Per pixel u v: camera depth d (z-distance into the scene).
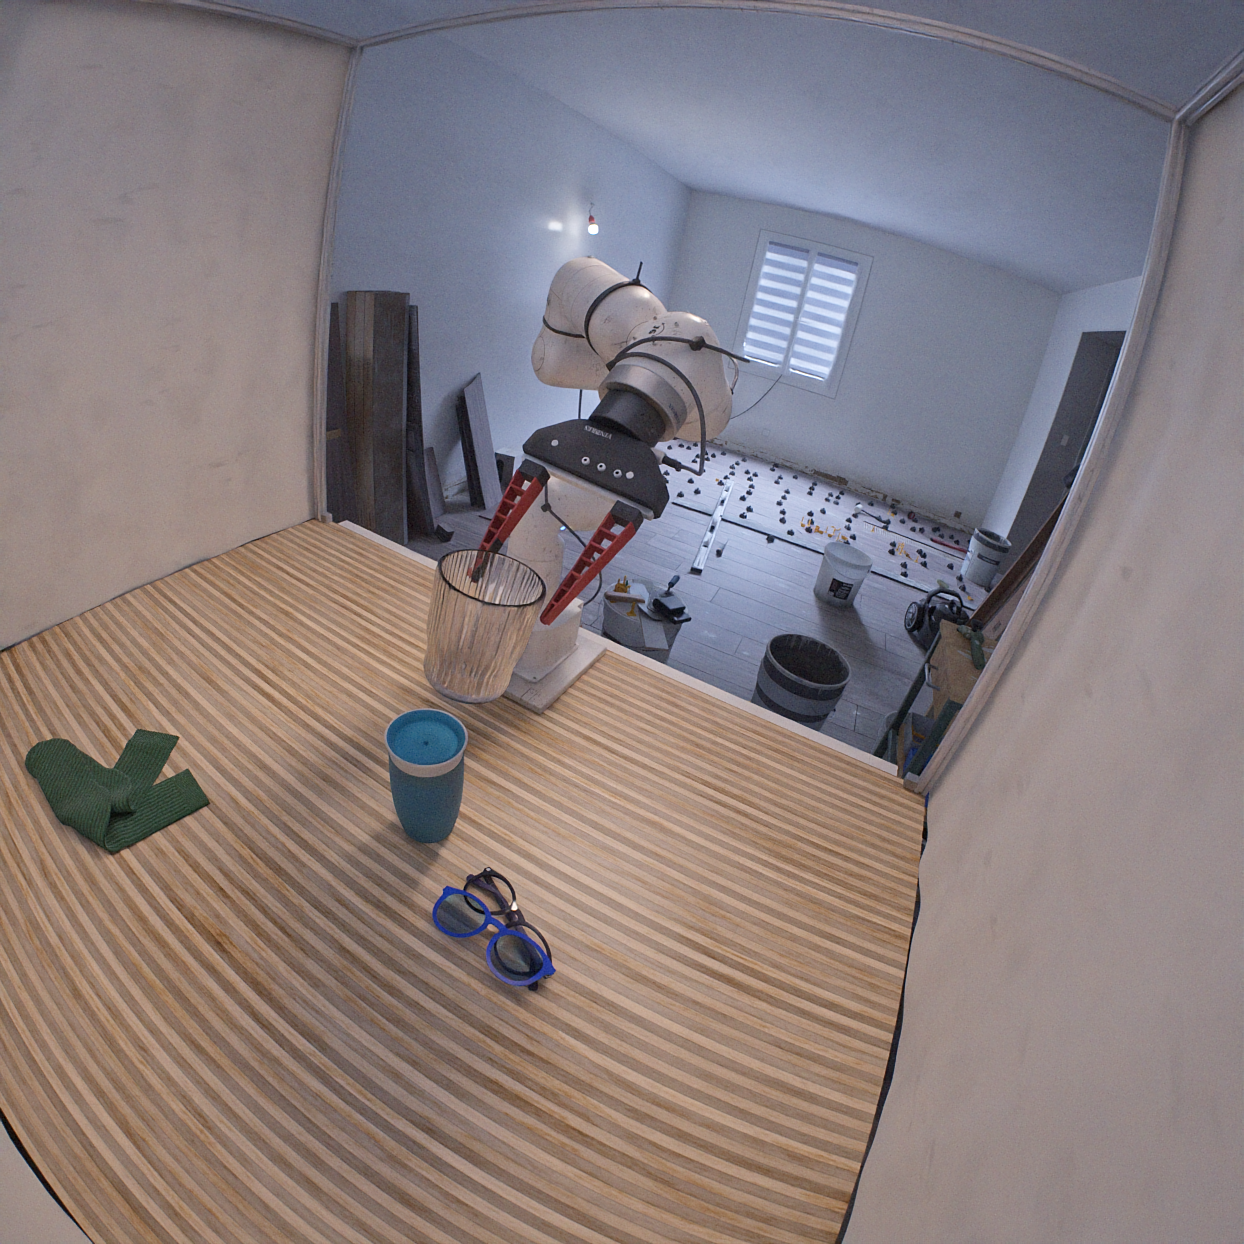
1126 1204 0.112
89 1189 0.196
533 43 1.948
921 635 3.012
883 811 0.764
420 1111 0.363
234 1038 0.367
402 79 1.865
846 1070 0.441
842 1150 0.369
